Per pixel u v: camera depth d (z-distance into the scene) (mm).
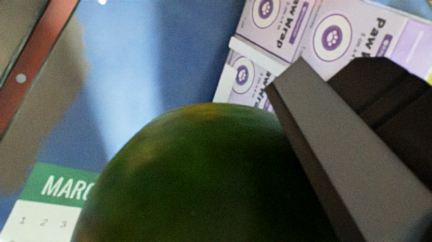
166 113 77
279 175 56
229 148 59
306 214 52
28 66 316
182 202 52
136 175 57
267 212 51
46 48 317
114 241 52
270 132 65
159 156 59
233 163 56
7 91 317
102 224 55
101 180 63
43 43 314
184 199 52
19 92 322
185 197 52
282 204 52
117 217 53
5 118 326
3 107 321
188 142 61
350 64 54
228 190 53
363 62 52
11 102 322
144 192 54
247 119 69
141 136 67
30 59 314
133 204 53
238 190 53
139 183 55
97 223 55
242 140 61
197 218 50
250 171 55
